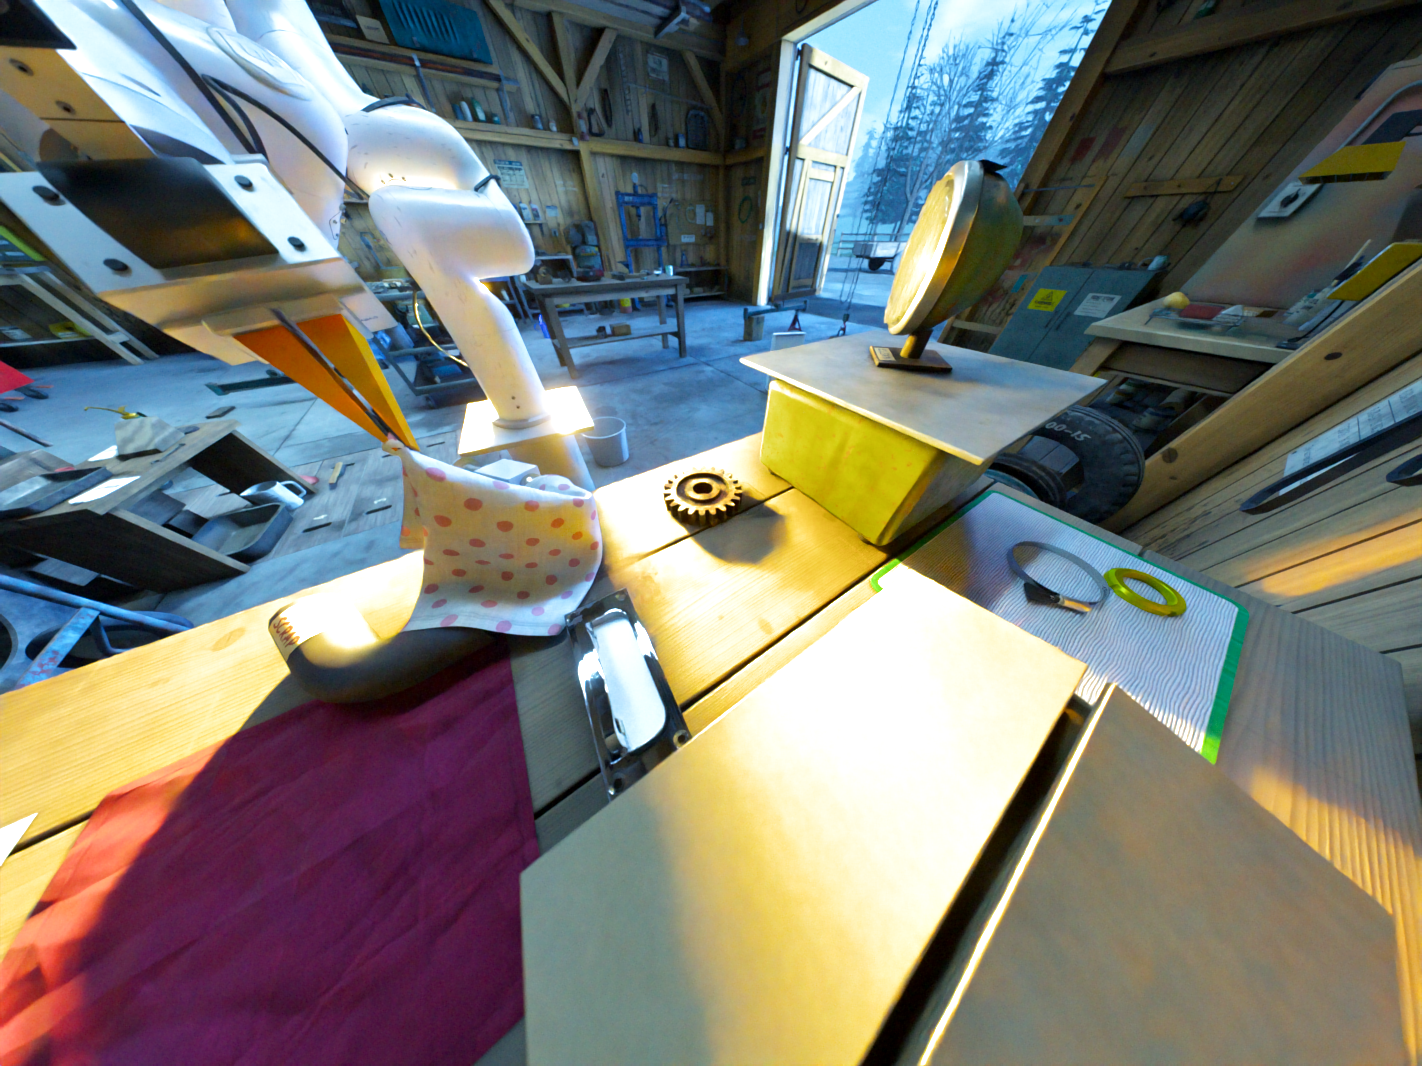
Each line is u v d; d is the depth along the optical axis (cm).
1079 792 11.2
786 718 14.0
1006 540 35.3
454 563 26.0
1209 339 103.0
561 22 366.4
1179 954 9.1
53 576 106.4
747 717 14.2
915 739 12.8
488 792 19.5
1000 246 23.4
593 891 10.3
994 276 25.1
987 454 19.7
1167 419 172.2
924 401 25.9
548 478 32.3
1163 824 10.9
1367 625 32.3
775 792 11.9
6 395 273.7
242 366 333.1
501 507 23.6
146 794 19.5
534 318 520.4
